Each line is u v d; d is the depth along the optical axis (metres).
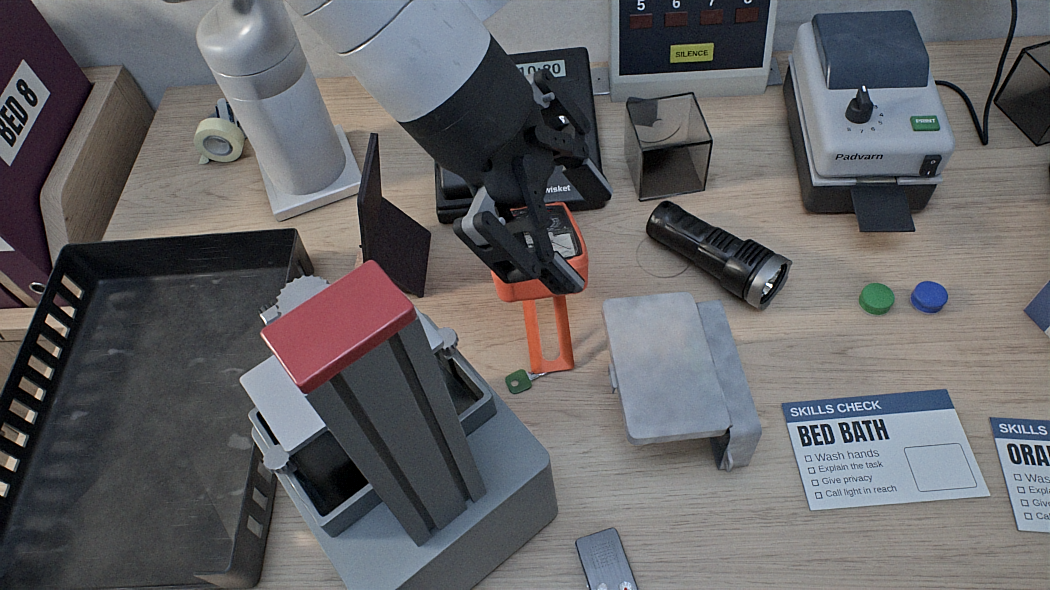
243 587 0.619
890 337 0.708
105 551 0.651
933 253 0.758
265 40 0.688
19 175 0.835
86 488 0.685
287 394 0.474
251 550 0.612
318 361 0.312
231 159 0.915
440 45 0.388
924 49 0.746
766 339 0.718
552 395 0.704
